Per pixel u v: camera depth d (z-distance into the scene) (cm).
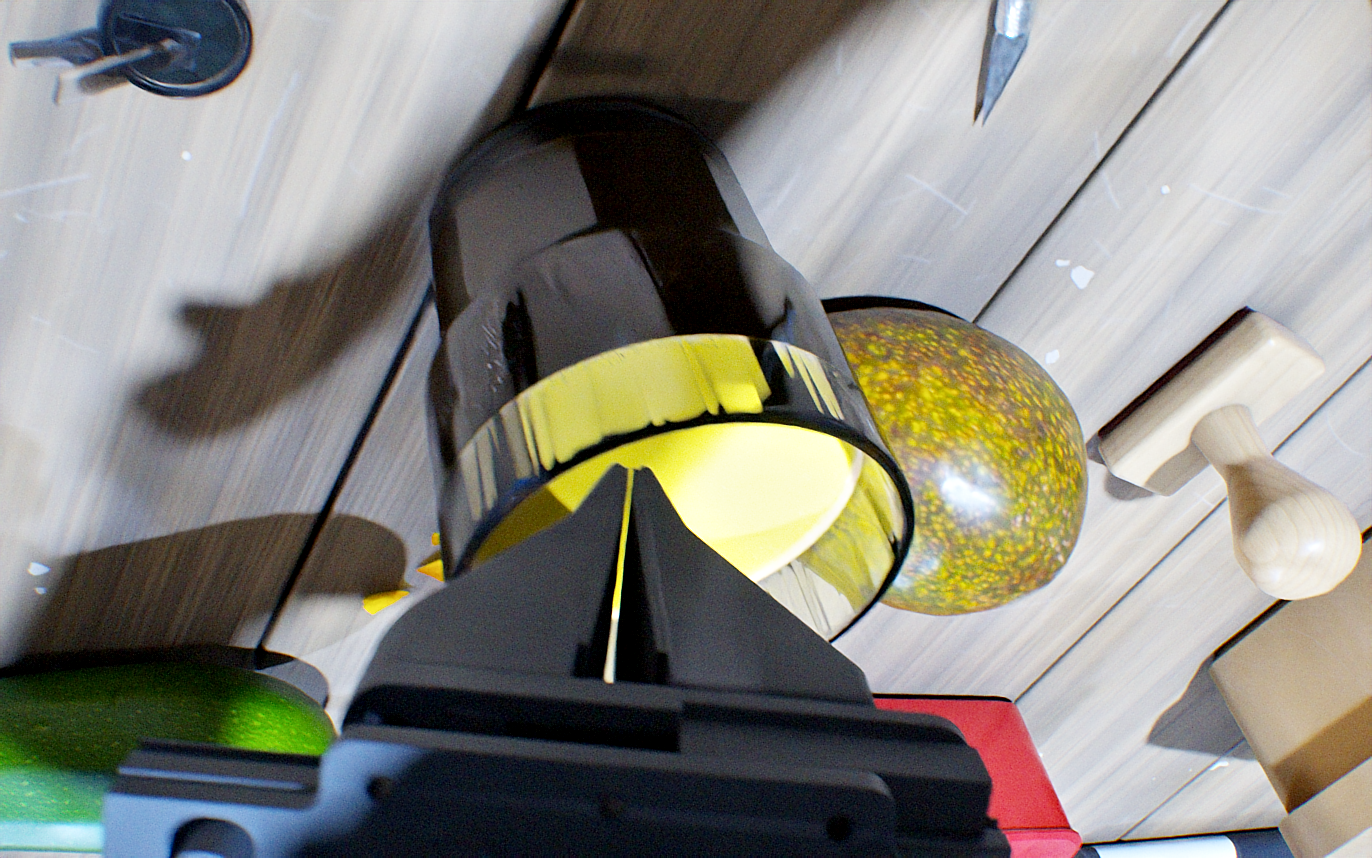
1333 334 42.9
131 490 35.4
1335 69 35.0
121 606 38.4
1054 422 33.8
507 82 29.6
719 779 12.5
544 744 12.7
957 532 32.7
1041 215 36.2
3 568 36.3
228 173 29.5
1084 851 66.3
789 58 30.9
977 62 32.2
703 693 14.0
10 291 30.3
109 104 27.8
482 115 30.0
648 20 29.3
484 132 30.3
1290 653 53.2
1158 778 63.7
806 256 35.3
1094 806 64.2
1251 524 38.5
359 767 12.3
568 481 26.7
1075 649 53.3
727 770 12.6
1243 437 40.5
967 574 33.4
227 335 32.6
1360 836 49.1
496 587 16.1
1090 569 49.3
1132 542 48.7
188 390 33.5
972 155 34.2
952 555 33.1
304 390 34.4
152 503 35.9
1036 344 39.9
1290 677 53.0
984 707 53.2
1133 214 37.0
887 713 14.1
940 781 13.3
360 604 40.9
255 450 35.4
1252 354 40.0
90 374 32.4
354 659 42.7
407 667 13.8
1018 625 50.9
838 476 28.6
